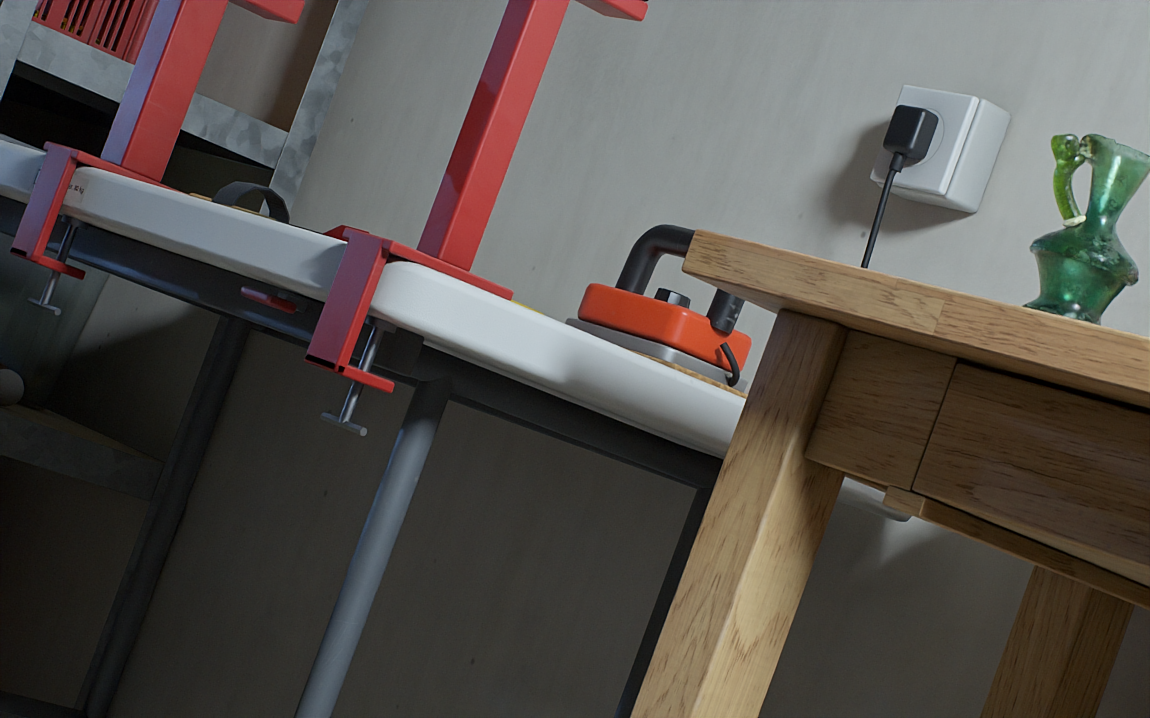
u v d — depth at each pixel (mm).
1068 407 1538
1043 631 1893
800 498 1691
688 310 2068
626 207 2548
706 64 2524
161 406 3042
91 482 2857
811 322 1697
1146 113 2116
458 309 1808
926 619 2128
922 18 2331
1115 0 2175
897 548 2172
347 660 1930
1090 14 2190
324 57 2929
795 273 1654
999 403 1577
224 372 2738
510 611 2497
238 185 2652
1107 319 2084
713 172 2471
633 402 1916
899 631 2144
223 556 2864
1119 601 1897
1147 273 2069
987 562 2100
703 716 1676
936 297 1562
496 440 2587
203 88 3181
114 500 3056
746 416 1714
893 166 2204
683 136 2517
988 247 2196
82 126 3369
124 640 2727
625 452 2054
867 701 2147
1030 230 2169
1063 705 1882
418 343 1868
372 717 2600
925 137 2197
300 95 3022
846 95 2372
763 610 1690
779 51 2454
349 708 2630
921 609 2135
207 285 2056
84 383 3180
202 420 2735
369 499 2706
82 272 2173
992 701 1908
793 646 2224
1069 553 1682
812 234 2352
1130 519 1483
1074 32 2197
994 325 1523
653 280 2488
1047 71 2206
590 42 2663
